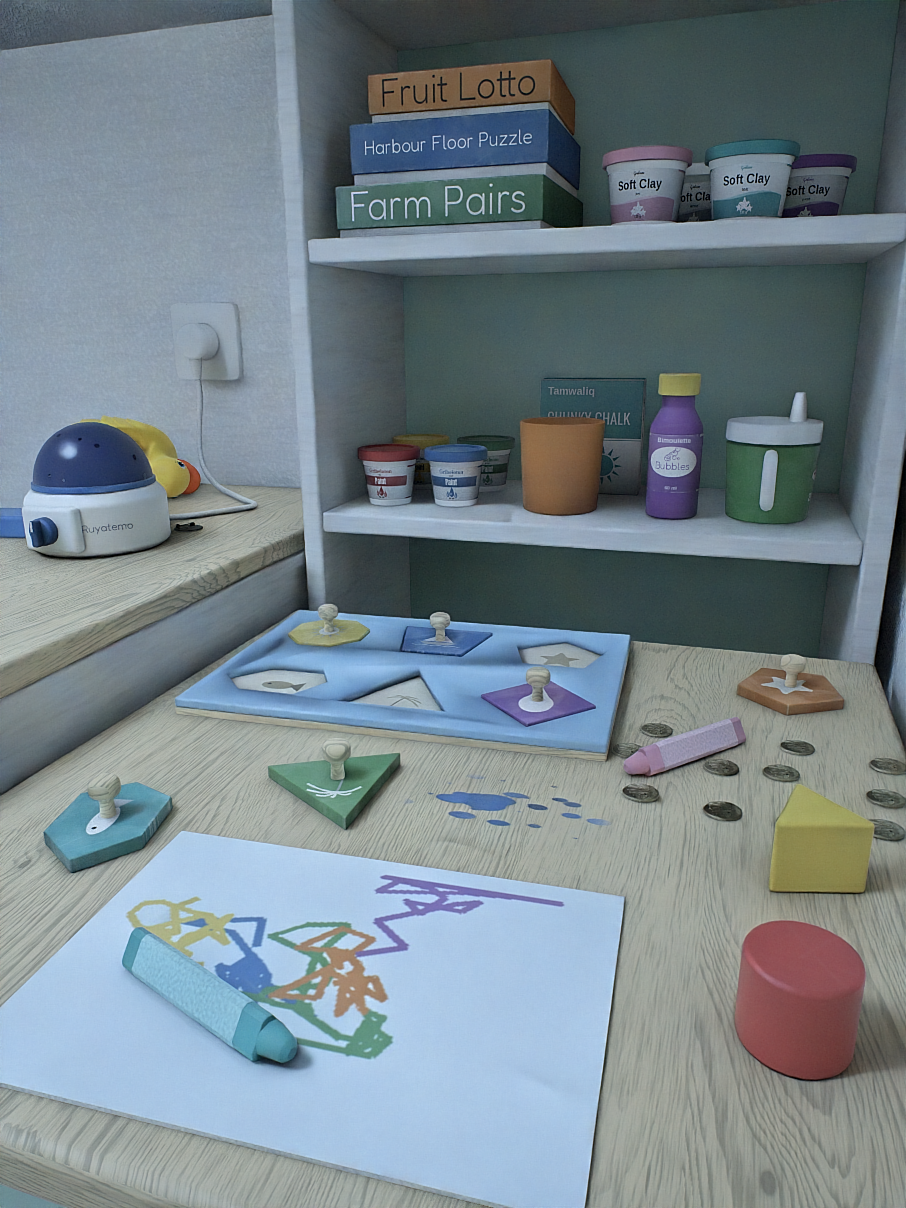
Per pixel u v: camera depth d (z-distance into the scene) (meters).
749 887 0.381
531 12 0.738
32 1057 0.293
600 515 0.744
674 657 0.647
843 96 0.741
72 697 0.536
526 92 0.662
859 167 0.752
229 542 0.751
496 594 0.970
